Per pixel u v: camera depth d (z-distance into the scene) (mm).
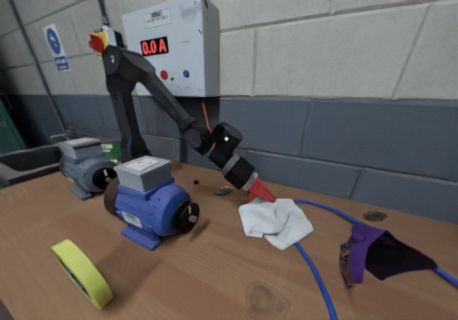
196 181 657
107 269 328
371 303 278
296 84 506
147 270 328
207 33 484
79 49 867
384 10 373
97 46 673
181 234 414
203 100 604
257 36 502
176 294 289
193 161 829
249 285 304
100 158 543
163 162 372
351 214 491
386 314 264
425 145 432
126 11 657
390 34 382
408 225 451
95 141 540
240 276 319
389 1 363
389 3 364
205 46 488
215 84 580
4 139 1452
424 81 388
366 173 518
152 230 349
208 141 423
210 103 659
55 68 1031
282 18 457
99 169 515
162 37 520
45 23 902
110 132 1046
